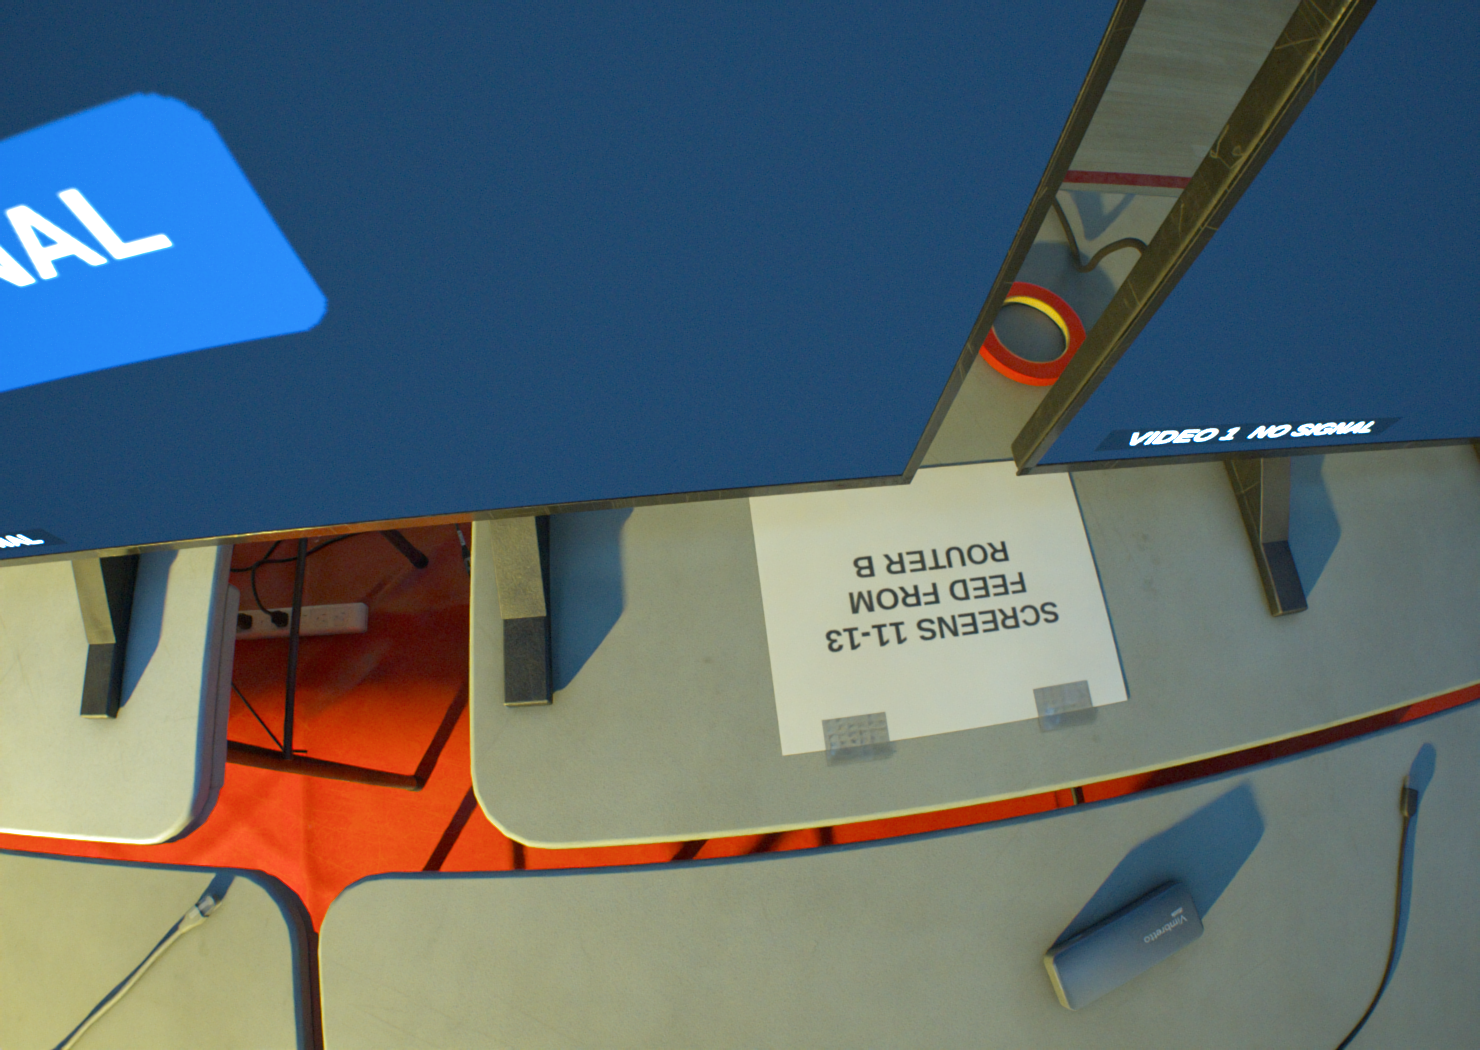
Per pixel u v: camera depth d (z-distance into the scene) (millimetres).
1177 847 504
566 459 431
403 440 389
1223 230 282
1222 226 279
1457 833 494
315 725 1237
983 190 260
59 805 494
